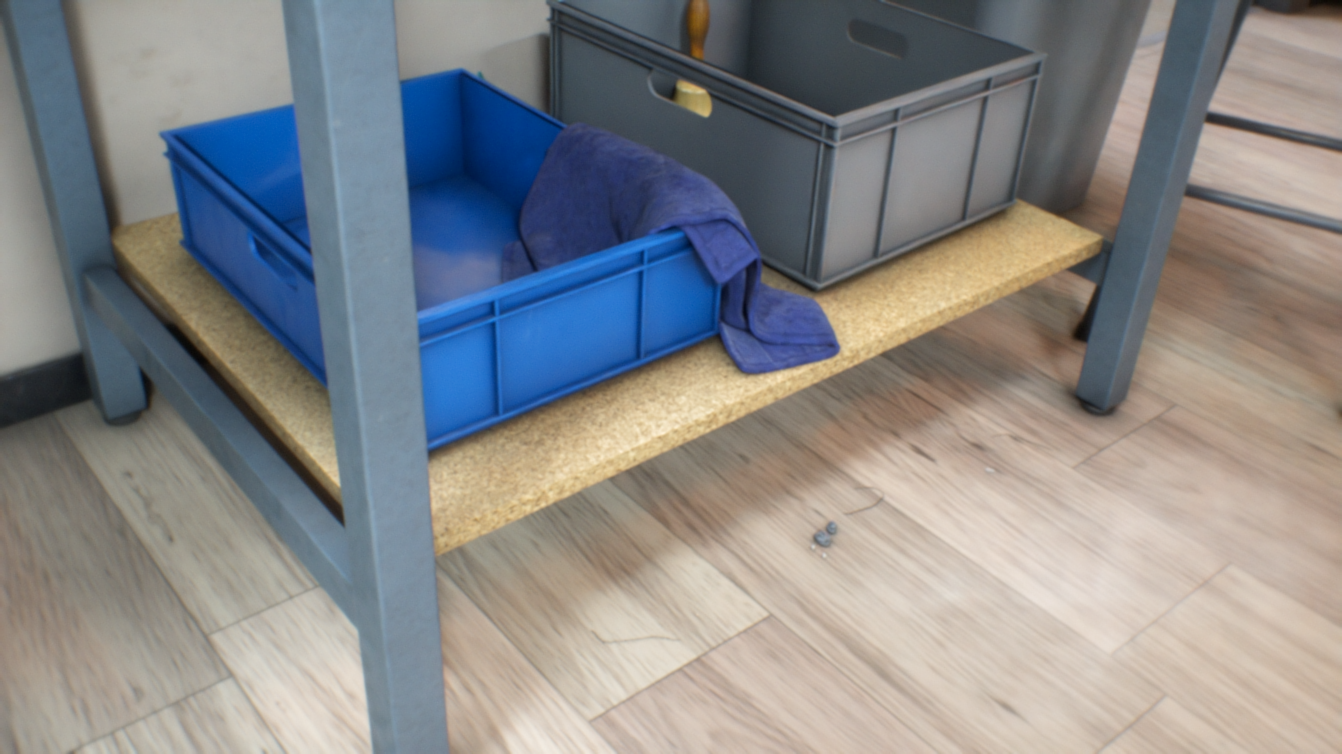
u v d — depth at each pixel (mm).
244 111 1257
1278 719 993
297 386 971
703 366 1023
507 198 1235
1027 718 982
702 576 1101
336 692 970
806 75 1439
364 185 620
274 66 1257
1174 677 1026
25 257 1180
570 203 1088
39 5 1027
